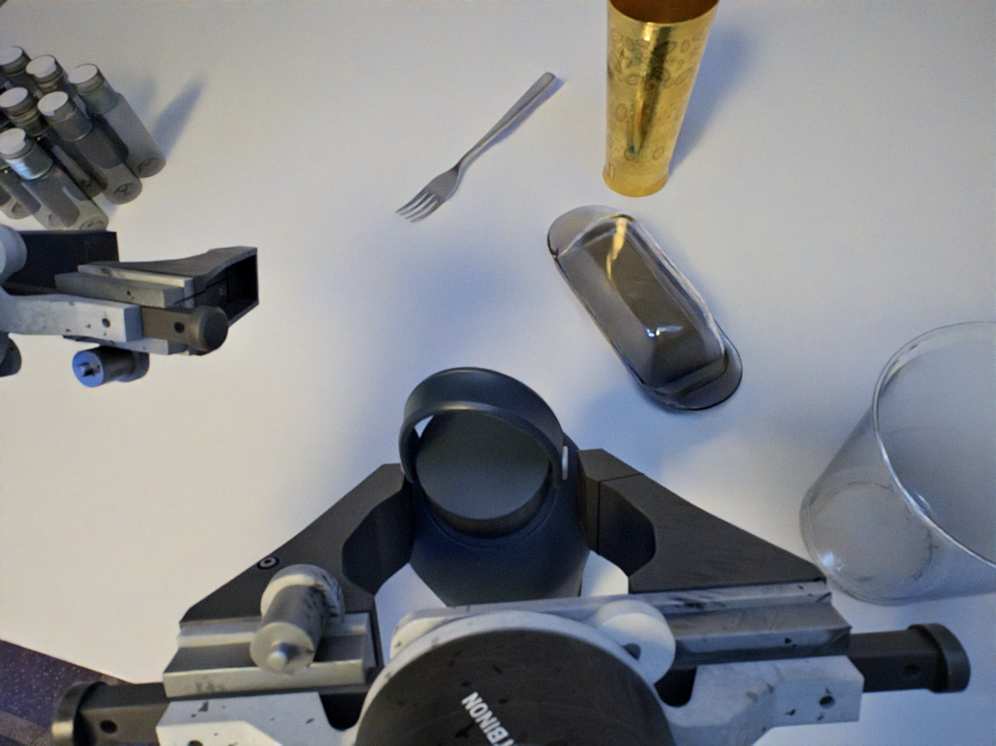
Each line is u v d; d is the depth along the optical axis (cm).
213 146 60.9
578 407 43.7
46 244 26.4
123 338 18.0
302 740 11.1
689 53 40.9
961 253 46.9
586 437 42.5
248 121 62.2
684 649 12.3
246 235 54.7
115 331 18.0
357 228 53.8
